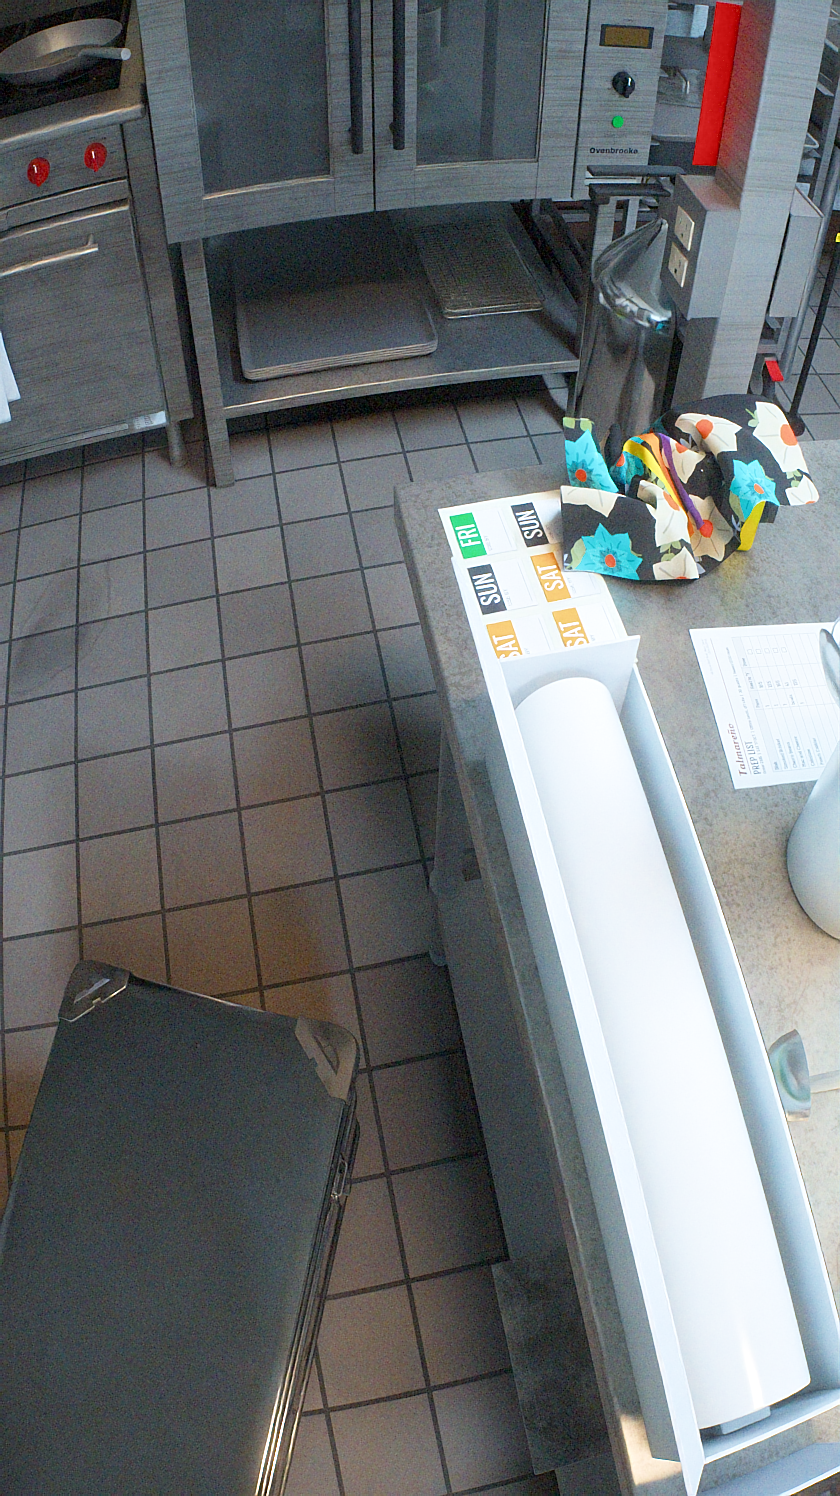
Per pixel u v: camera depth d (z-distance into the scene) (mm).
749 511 805
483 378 2136
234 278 2256
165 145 1481
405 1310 1359
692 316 873
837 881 658
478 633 584
